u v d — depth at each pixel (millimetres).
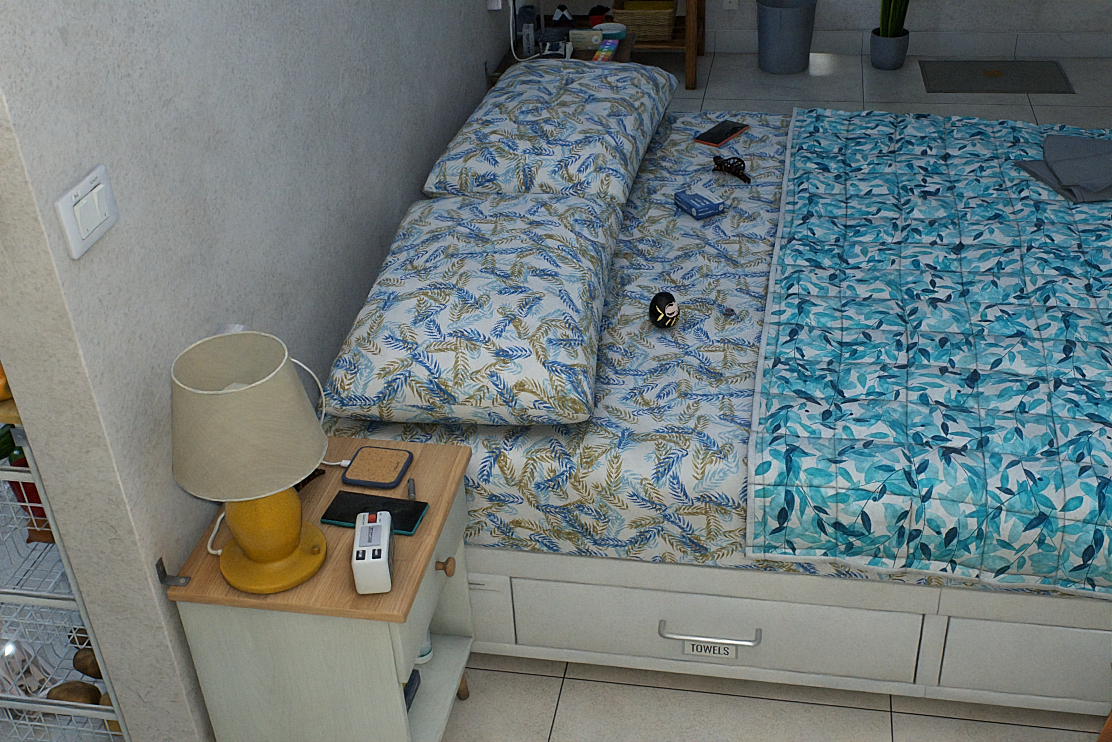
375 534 1777
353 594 1777
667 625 2249
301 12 2197
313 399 2360
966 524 1981
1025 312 2381
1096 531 1950
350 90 2456
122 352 1674
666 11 4807
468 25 3278
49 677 2294
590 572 2213
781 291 2502
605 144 2794
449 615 2252
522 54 3617
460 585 2206
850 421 2121
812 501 2022
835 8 5099
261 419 1627
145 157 1703
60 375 1604
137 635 1856
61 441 1667
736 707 2293
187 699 1921
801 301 2455
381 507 1922
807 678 2258
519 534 2185
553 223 2437
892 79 4911
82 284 1571
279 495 1757
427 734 2089
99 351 1618
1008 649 2135
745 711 2284
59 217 1508
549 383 2061
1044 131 3156
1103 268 2490
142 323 1722
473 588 2287
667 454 2081
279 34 2111
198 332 1886
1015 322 2348
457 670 2206
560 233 2400
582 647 2319
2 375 1702
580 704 2317
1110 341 2295
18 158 1435
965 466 2006
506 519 2171
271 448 1645
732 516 2077
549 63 3215
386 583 1760
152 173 1724
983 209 2745
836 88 4860
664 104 3176
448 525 2007
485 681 2377
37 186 1466
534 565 2229
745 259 2639
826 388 2208
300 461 1681
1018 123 3199
